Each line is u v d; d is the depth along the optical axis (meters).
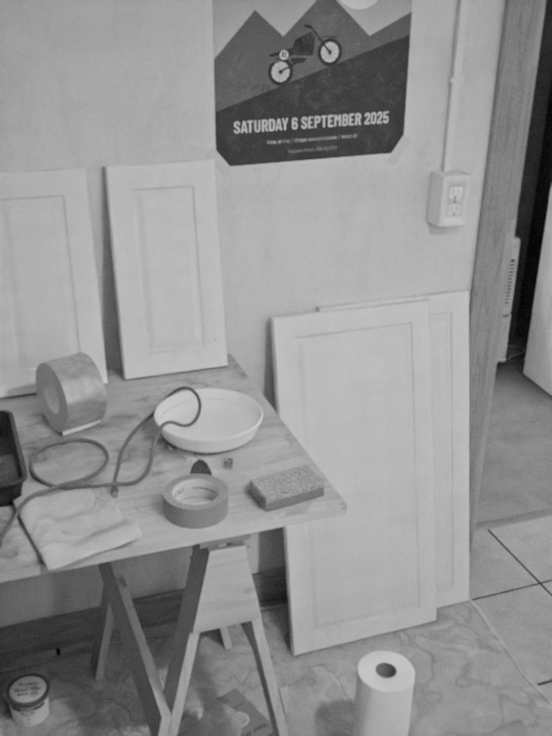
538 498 2.901
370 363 2.164
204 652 2.254
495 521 2.778
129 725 2.044
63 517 1.471
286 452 1.677
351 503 2.217
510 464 3.083
